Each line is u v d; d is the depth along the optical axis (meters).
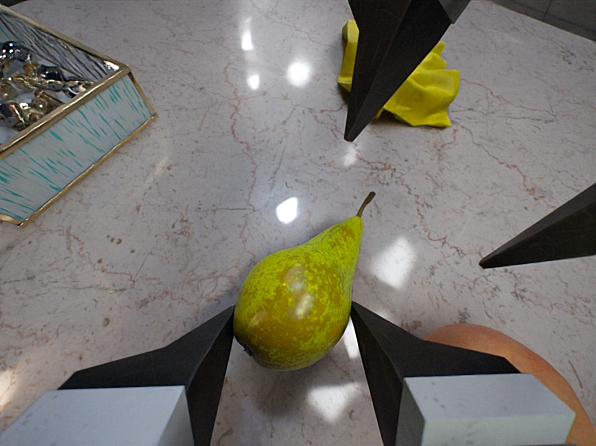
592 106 0.314
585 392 0.169
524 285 0.201
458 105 0.295
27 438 0.052
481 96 0.306
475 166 0.254
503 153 0.265
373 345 0.090
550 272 0.207
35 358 0.155
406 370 0.071
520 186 0.246
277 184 0.226
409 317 0.183
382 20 0.087
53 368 0.154
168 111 0.257
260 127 0.256
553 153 0.271
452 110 0.290
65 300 0.171
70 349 0.159
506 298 0.195
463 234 0.217
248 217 0.210
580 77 0.341
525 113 0.298
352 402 0.157
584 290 0.203
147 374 0.070
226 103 0.268
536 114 0.298
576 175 0.259
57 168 0.193
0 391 0.147
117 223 0.199
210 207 0.211
